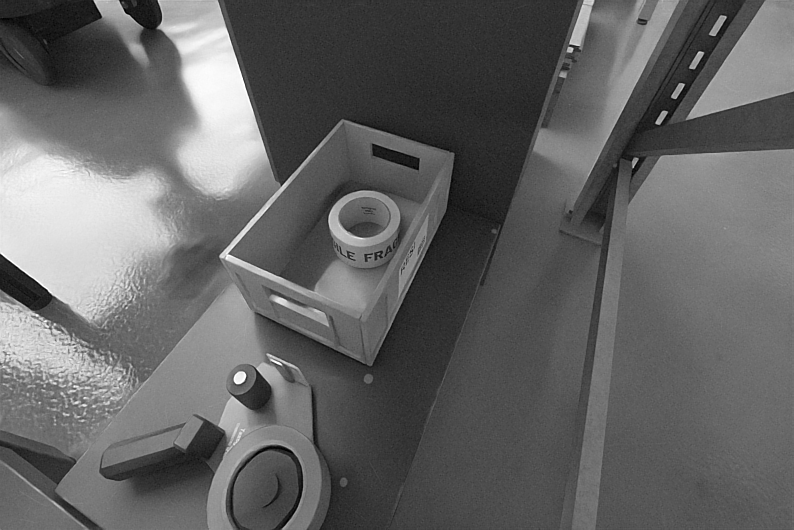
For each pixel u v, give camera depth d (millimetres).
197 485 395
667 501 554
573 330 716
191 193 911
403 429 432
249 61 621
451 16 435
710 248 846
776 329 728
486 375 660
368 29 490
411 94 530
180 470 403
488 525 532
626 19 1585
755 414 631
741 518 544
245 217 869
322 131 660
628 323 728
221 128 1069
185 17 1498
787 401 645
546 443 597
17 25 1045
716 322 734
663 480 570
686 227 882
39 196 894
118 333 691
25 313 711
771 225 892
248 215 873
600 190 852
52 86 1178
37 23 1194
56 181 925
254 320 510
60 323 701
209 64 1282
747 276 802
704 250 842
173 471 402
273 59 595
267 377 457
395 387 461
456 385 649
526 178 972
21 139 1019
